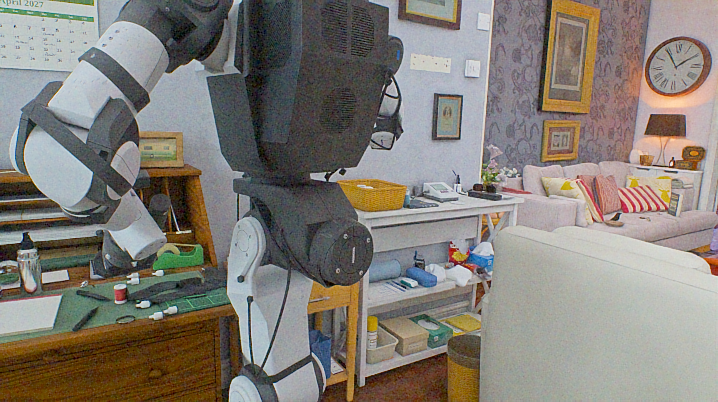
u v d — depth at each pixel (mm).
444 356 2408
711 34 4371
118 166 556
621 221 3707
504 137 3973
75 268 1389
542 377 1441
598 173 4297
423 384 2144
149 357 1414
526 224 3509
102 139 540
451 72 2460
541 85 4079
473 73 2510
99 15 1584
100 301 1155
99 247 1612
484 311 1682
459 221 2617
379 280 2278
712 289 1048
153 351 1418
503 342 1575
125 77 576
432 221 2570
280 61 717
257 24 748
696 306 1061
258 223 859
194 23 657
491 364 1632
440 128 2468
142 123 1717
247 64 716
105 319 1057
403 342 2224
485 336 1678
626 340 1205
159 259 1400
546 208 3351
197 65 819
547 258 1406
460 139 2538
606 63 4577
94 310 1080
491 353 1629
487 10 2520
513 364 1542
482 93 2605
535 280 1446
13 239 1364
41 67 1516
